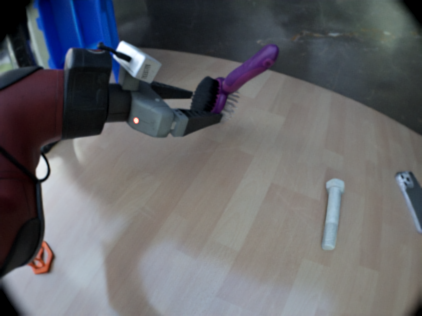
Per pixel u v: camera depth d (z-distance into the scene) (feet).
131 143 1.387
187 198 1.133
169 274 0.879
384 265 0.839
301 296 0.803
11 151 0.406
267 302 0.798
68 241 0.933
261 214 1.076
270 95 1.754
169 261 0.919
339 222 1.029
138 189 1.162
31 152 0.504
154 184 1.185
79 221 1.015
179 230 1.019
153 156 1.315
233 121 1.524
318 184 1.188
